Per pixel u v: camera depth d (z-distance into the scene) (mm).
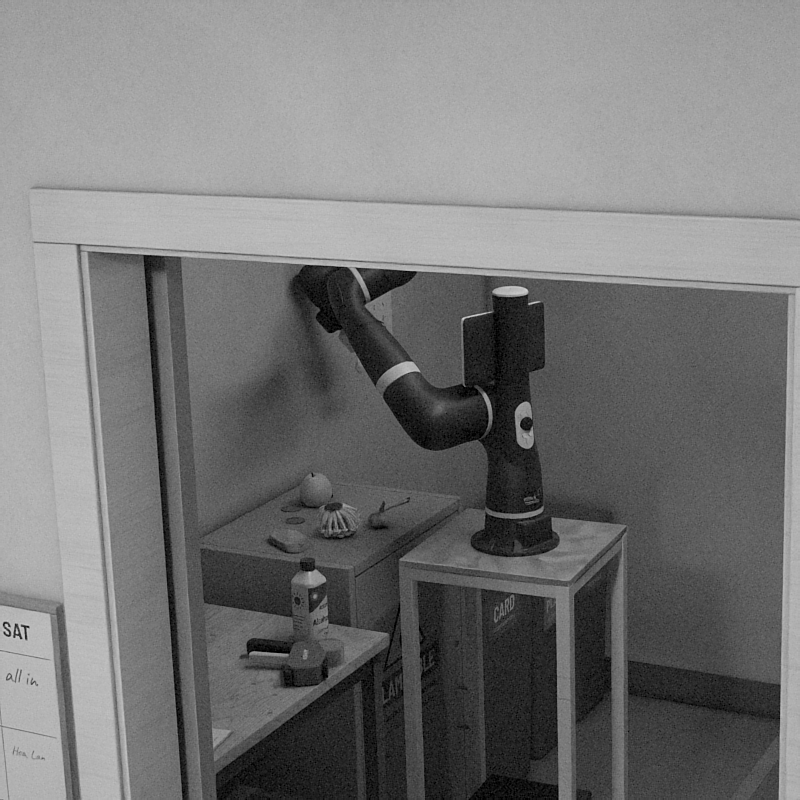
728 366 5513
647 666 5885
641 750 5539
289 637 4113
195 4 2194
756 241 1926
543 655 5416
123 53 2260
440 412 4169
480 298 5805
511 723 5259
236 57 2185
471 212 2075
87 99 2303
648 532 5774
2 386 2486
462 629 4815
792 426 1967
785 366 5429
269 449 4761
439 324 5566
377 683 4119
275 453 4789
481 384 4279
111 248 2341
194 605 2621
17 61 2340
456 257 2098
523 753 5365
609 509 5819
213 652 4044
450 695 4786
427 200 2110
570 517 5741
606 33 1960
